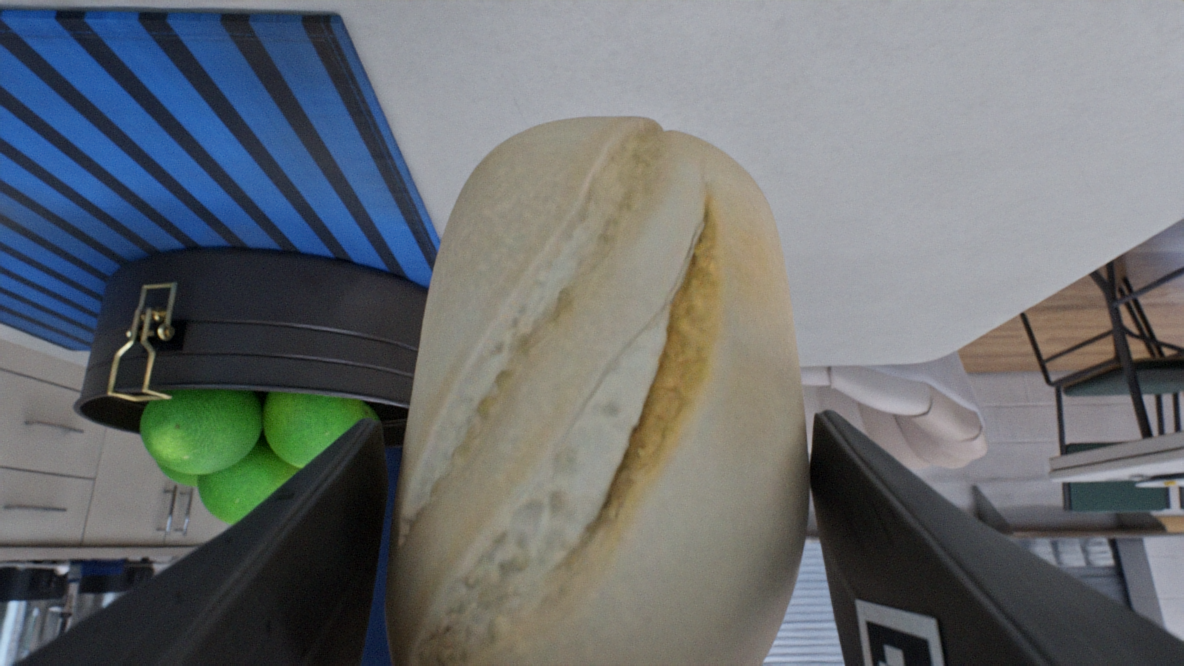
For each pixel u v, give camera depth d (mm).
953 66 229
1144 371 1893
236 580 62
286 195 297
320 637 77
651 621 75
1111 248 375
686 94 240
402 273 383
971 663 60
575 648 73
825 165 287
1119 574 3665
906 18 207
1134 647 53
